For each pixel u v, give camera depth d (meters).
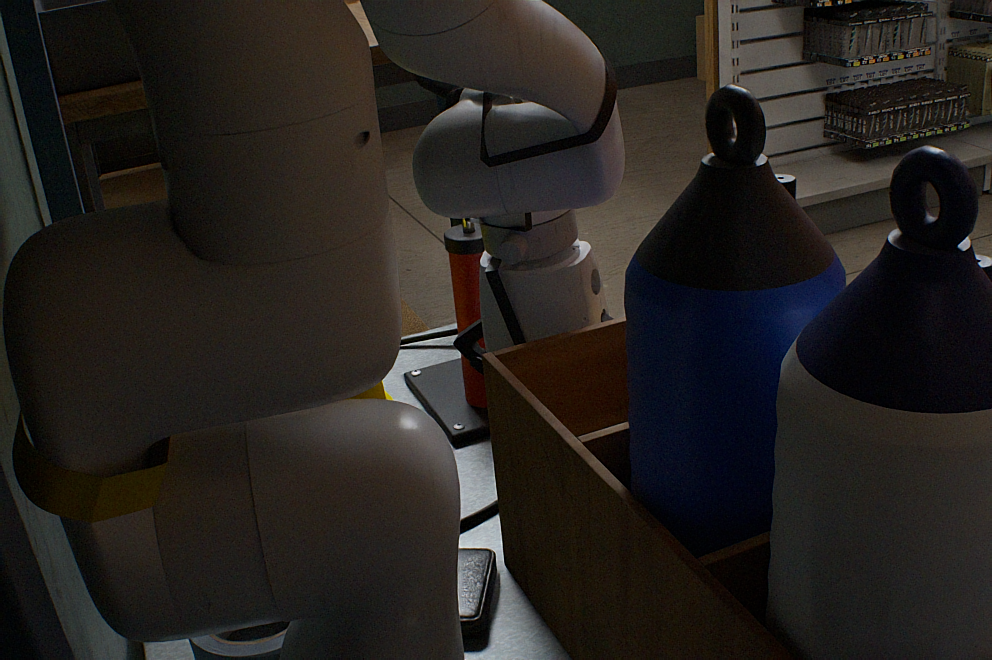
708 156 0.543
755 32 2.874
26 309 0.367
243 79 0.339
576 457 0.645
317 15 0.348
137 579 0.416
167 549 0.419
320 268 0.378
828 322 0.435
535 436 0.708
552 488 0.702
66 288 0.367
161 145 0.367
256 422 0.457
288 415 0.460
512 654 0.767
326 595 0.441
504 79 0.578
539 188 0.679
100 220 0.388
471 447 1.038
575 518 0.674
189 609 0.428
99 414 0.379
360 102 0.370
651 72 4.823
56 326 0.365
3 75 0.981
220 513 0.424
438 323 2.625
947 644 0.436
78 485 0.387
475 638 0.786
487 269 0.812
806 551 0.450
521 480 0.762
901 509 0.408
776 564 0.482
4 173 0.794
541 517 0.740
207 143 0.351
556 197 0.684
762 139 0.512
